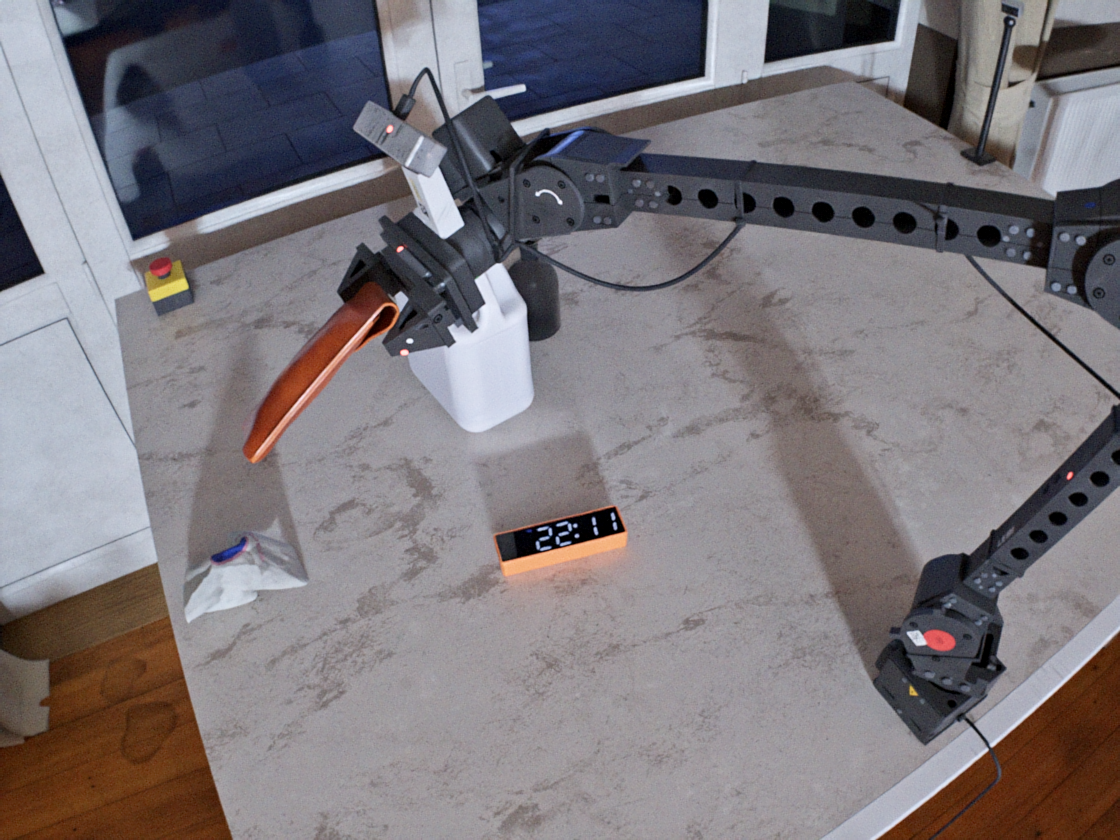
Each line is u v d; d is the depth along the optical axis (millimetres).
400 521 986
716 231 1416
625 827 718
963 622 651
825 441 1056
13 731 1615
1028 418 1072
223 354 1225
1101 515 943
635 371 1163
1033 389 1113
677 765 760
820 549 935
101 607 1922
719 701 807
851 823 707
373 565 941
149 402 1154
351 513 997
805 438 1061
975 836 1460
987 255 465
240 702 814
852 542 940
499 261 635
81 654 1825
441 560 944
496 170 605
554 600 902
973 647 661
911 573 904
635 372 1162
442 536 969
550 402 1124
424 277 614
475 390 1018
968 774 1561
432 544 961
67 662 1807
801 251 1368
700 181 540
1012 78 1934
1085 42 2327
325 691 826
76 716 1702
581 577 922
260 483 1035
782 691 811
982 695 710
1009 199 455
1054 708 1645
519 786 751
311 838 711
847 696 801
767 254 1362
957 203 460
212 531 980
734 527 964
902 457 1031
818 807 719
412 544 961
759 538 951
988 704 779
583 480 1024
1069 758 1552
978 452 1031
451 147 613
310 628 881
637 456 1049
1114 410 506
